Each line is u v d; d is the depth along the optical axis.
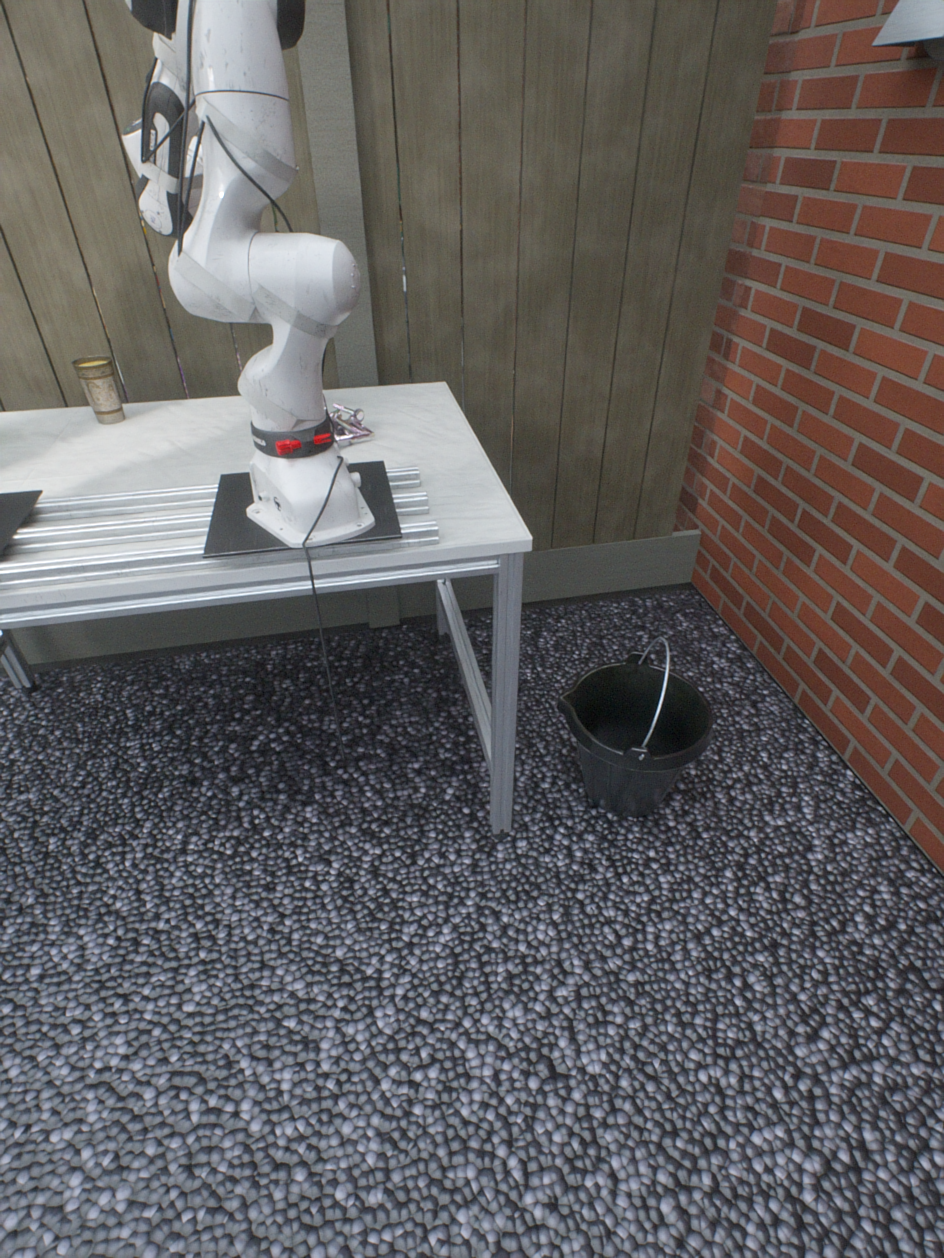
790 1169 1.089
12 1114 1.158
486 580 2.269
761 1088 1.180
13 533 1.052
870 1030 1.254
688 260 1.792
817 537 1.759
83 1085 1.192
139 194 1.120
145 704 1.972
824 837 1.590
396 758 1.798
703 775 1.743
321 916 1.442
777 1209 1.049
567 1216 1.045
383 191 1.564
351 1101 1.170
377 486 1.169
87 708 1.961
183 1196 1.068
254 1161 1.103
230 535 1.034
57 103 1.364
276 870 1.532
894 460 1.482
